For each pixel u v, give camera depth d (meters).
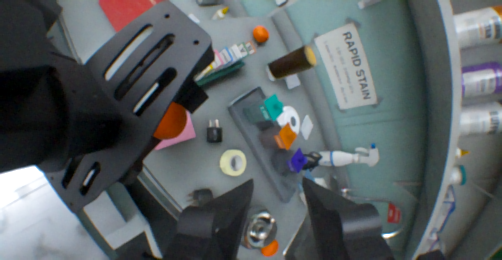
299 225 0.503
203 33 0.070
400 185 0.564
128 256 0.053
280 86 0.498
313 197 0.098
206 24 0.330
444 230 0.463
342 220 0.057
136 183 0.890
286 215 0.457
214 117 0.326
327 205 0.078
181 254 0.056
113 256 0.166
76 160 0.081
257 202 0.382
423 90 0.353
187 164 0.277
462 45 0.153
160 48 0.082
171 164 0.258
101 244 0.154
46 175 0.066
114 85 0.068
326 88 0.581
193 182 0.281
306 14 0.463
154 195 0.957
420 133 0.418
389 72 0.403
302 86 0.604
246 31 0.421
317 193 0.095
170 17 0.068
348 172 0.728
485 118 0.171
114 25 0.301
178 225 0.069
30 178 0.100
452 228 0.425
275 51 0.506
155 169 0.238
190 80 0.091
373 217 0.054
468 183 0.323
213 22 0.344
